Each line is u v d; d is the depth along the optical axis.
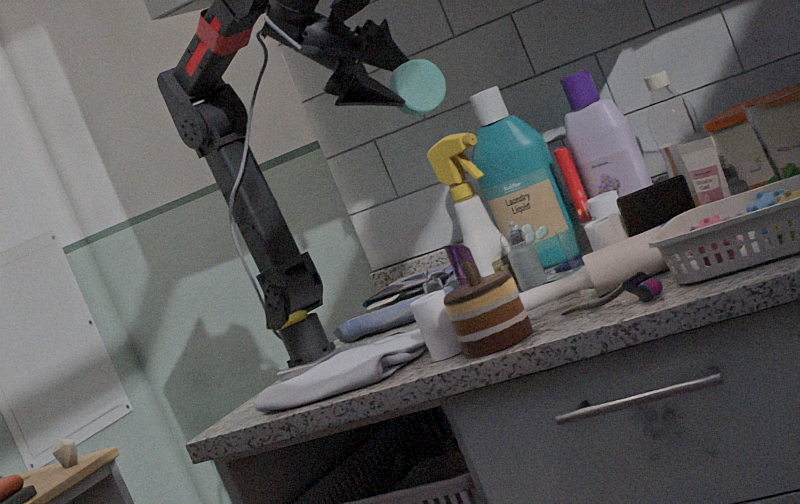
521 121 2.037
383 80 2.234
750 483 1.531
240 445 1.854
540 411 1.636
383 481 2.184
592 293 1.740
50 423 2.485
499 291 1.632
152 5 2.053
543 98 2.109
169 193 2.537
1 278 2.476
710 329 1.497
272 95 2.360
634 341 1.525
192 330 2.615
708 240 1.508
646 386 1.558
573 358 1.570
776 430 1.495
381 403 1.720
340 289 2.423
